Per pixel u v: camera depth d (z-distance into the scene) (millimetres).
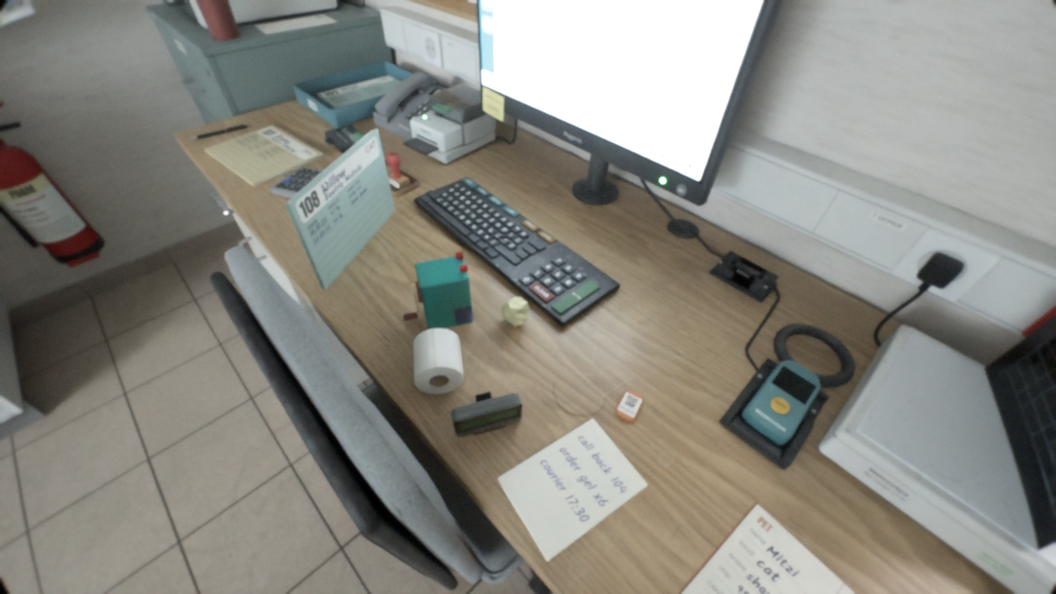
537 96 771
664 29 552
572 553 441
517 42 741
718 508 476
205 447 1249
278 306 459
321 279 676
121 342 1502
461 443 522
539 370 599
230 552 1063
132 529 1089
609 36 612
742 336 653
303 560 1058
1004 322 552
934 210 571
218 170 940
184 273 1756
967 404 507
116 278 1673
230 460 1225
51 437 1249
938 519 442
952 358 555
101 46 1315
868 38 559
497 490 484
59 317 1571
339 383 397
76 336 1513
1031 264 506
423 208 839
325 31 1202
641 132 654
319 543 1086
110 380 1393
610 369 604
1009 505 424
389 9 1217
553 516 459
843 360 596
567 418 549
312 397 407
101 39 1307
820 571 432
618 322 665
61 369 1415
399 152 1015
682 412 560
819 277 763
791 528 463
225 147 997
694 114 580
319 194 628
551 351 623
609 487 482
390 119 1084
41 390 1356
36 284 1509
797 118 666
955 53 508
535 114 799
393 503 330
